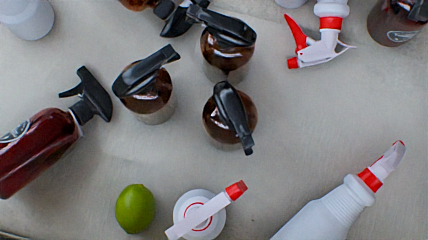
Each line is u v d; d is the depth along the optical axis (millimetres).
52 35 986
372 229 951
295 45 983
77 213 953
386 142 966
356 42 988
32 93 974
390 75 976
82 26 986
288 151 965
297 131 967
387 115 970
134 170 960
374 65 978
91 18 988
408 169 962
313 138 966
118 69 977
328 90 972
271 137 967
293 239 873
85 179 957
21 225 955
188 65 978
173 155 962
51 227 953
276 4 992
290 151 965
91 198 955
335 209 868
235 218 953
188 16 816
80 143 962
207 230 787
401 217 954
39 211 955
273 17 992
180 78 975
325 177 960
